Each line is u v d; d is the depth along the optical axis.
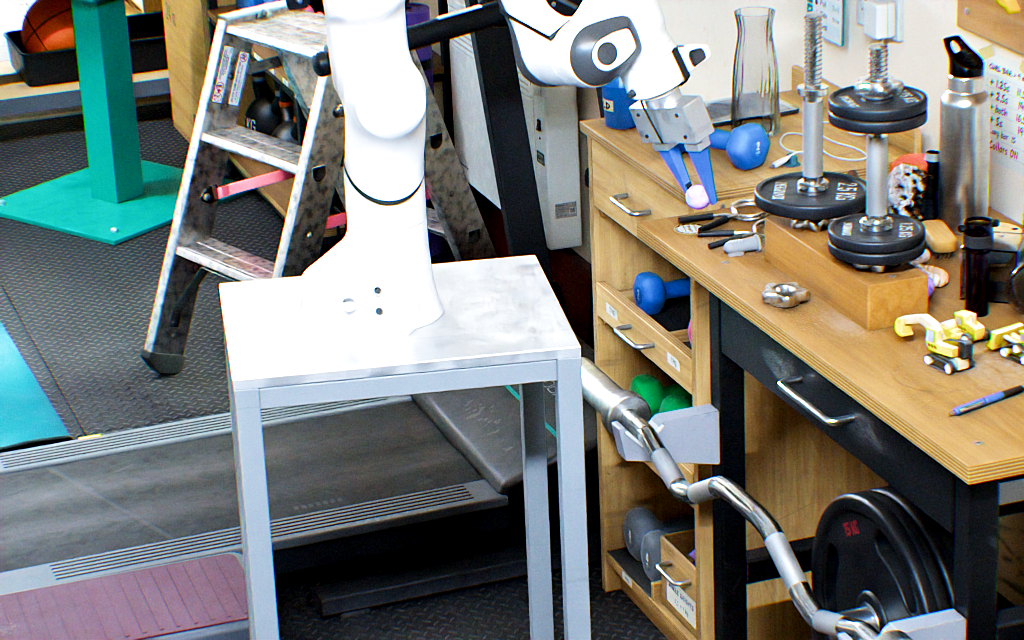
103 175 6.857
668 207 4.065
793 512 4.221
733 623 3.907
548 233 5.658
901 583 3.630
